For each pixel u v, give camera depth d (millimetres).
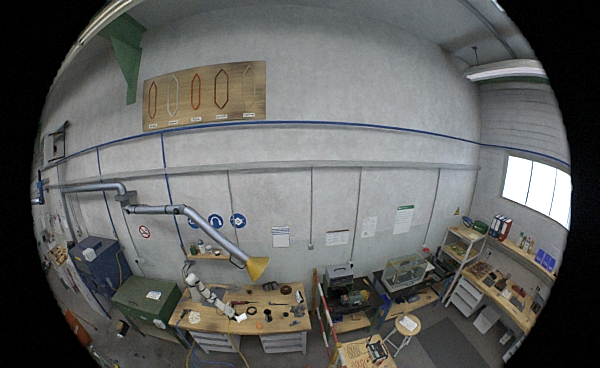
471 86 1695
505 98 1269
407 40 1445
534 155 951
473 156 2010
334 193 1822
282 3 1185
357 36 1398
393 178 1878
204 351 1494
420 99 1667
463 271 1772
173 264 1796
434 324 1723
